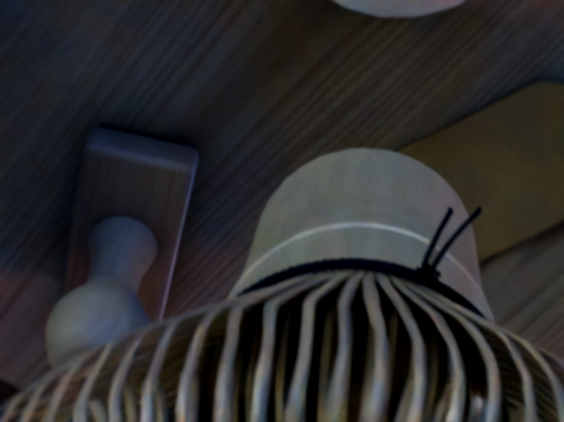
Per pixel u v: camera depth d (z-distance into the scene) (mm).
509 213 437
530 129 420
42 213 449
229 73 418
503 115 418
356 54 412
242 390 150
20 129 432
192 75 419
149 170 416
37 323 474
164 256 433
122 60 417
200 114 426
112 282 398
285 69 416
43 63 419
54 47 416
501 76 413
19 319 474
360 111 422
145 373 120
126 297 389
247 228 448
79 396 75
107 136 419
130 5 407
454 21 404
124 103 425
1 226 453
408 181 168
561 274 451
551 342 467
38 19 411
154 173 417
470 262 159
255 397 72
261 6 405
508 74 412
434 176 177
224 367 74
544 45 406
